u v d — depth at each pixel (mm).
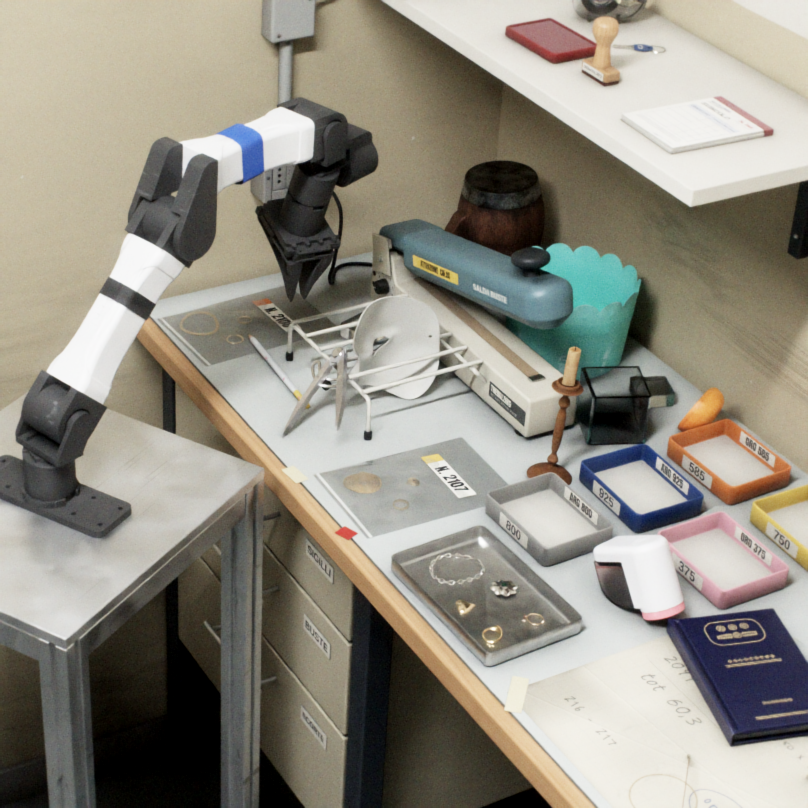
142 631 3159
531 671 2157
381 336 2641
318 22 2745
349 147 2461
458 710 2693
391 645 2484
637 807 1981
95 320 2261
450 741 2719
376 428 2563
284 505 2460
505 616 2232
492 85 2965
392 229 2757
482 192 2799
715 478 2458
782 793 2009
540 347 2672
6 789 3161
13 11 2493
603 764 2034
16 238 2666
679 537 2372
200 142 2291
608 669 2167
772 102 2351
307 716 2692
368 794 2612
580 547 2336
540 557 2319
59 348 2795
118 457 2406
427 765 2719
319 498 2420
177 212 2250
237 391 2623
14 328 2738
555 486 2445
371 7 2778
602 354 2679
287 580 2642
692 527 2375
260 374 2663
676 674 2165
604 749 2054
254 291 2861
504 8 2574
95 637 2164
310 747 2715
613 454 2492
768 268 2518
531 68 2400
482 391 2616
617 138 2234
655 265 2738
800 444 2546
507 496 2421
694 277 2664
